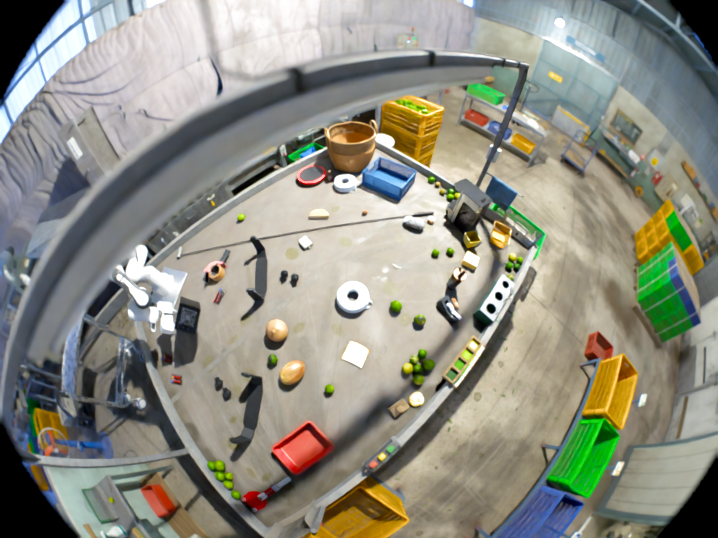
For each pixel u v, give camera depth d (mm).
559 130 4710
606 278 2133
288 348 1099
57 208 797
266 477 730
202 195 2015
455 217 1483
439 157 3122
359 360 1072
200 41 1489
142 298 733
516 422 1404
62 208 841
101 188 114
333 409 953
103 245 134
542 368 1635
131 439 1011
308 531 453
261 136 229
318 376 1034
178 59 1470
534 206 2715
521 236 1446
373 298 1254
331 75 241
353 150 1548
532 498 778
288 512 628
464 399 1556
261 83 190
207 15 92
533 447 1248
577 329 1803
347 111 311
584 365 1527
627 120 2748
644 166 3001
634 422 1018
